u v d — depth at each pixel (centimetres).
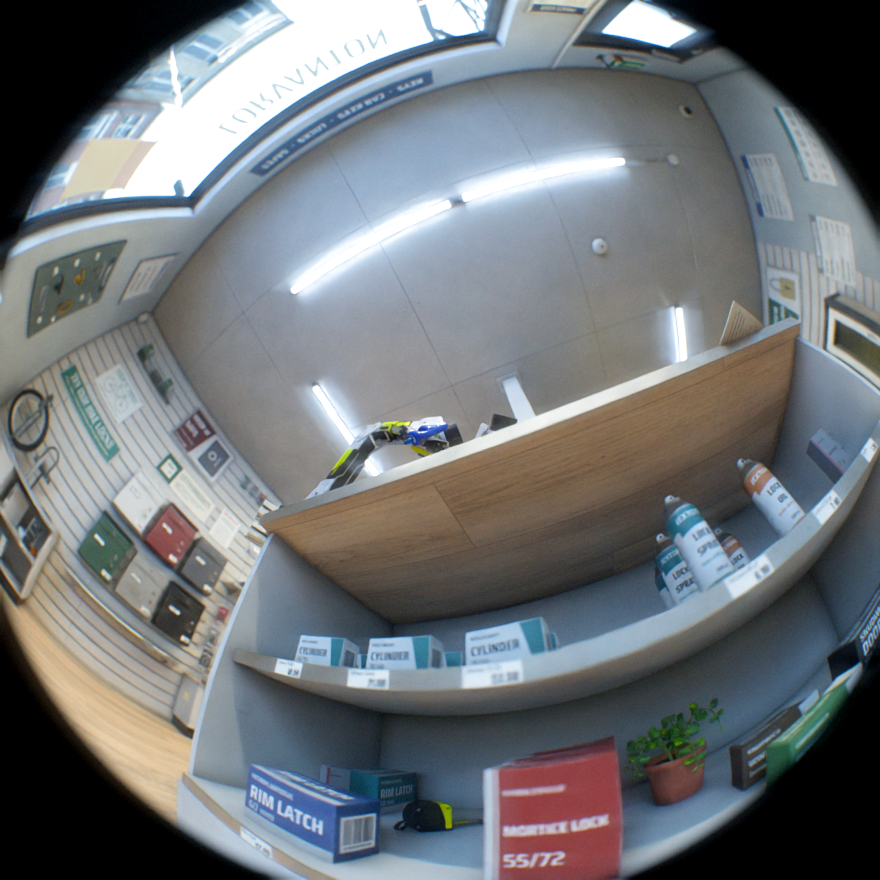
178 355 180.8
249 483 234.5
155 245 89.4
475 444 42.1
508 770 13.0
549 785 10.4
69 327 58.4
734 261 129.4
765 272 119.3
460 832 13.4
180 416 180.1
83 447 84.8
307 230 141.7
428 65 63.2
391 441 96.5
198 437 194.1
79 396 83.6
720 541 35.6
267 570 46.9
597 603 58.0
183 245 116.2
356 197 132.6
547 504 46.5
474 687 20.1
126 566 94.3
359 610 66.5
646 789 13.2
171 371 177.5
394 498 46.0
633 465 42.2
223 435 223.5
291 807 8.5
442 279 162.9
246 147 78.2
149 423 148.0
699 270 141.5
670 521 29.2
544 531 50.4
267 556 48.4
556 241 146.6
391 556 55.0
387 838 10.1
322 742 32.8
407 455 233.9
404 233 147.0
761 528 44.0
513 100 92.6
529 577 59.5
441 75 75.2
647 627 17.7
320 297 166.9
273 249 146.0
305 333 179.7
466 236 148.1
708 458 41.6
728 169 83.1
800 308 95.1
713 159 83.5
